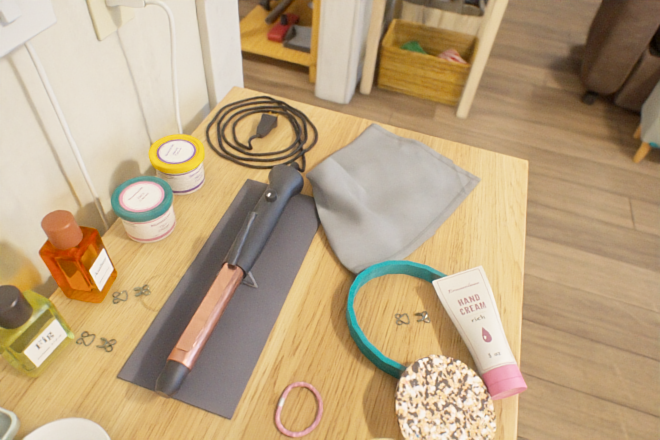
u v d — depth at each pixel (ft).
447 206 2.081
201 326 1.448
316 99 6.912
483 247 1.943
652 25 6.148
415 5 7.335
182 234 1.865
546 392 4.152
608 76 6.756
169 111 2.411
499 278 1.842
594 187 6.070
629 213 5.792
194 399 1.429
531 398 4.104
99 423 1.371
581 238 5.443
